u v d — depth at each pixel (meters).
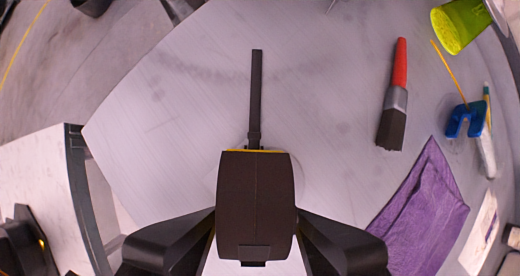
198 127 0.185
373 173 0.190
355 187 0.188
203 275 0.173
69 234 0.214
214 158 0.184
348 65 0.198
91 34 1.085
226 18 0.195
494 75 0.210
